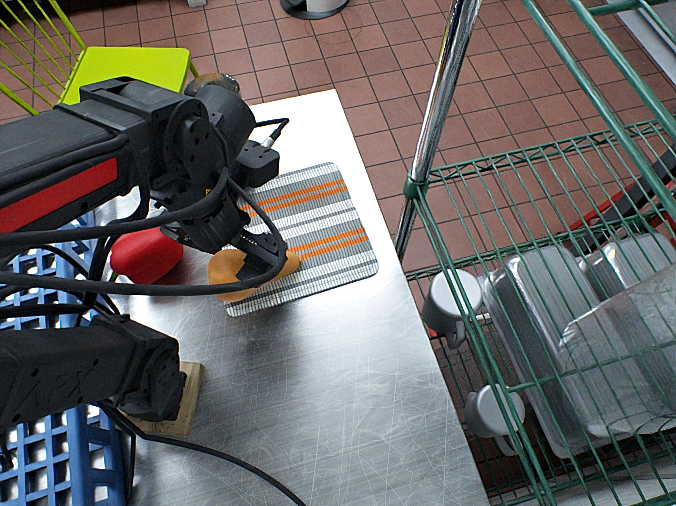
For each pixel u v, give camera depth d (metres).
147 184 0.309
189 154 0.353
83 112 0.293
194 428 0.542
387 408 0.552
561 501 0.787
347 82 1.976
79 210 0.282
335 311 0.606
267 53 2.054
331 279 0.624
